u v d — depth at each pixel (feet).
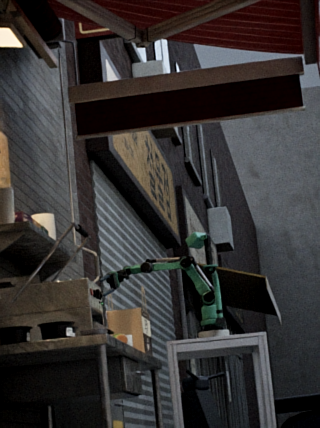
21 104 21.681
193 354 19.459
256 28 20.824
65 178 24.976
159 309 36.961
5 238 17.401
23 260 19.781
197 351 19.468
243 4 18.761
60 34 22.531
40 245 18.642
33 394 16.879
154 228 37.570
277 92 21.862
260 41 21.414
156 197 35.796
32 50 22.345
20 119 21.456
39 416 20.141
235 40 21.551
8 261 19.356
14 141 20.789
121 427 21.076
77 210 25.882
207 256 17.979
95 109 22.239
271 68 21.883
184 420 31.268
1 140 19.781
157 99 22.119
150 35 20.706
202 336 18.752
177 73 22.096
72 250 24.787
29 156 21.829
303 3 18.788
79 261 25.402
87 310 16.993
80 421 20.213
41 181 22.597
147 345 19.491
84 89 22.272
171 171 40.996
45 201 22.738
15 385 16.935
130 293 31.577
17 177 20.691
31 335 17.032
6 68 20.836
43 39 22.419
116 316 19.299
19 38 18.625
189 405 31.260
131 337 17.410
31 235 17.805
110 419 15.011
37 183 22.228
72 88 22.306
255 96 21.902
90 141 27.914
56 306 17.061
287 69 21.841
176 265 19.298
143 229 35.570
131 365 17.434
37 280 17.307
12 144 20.614
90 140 27.919
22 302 17.136
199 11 19.581
